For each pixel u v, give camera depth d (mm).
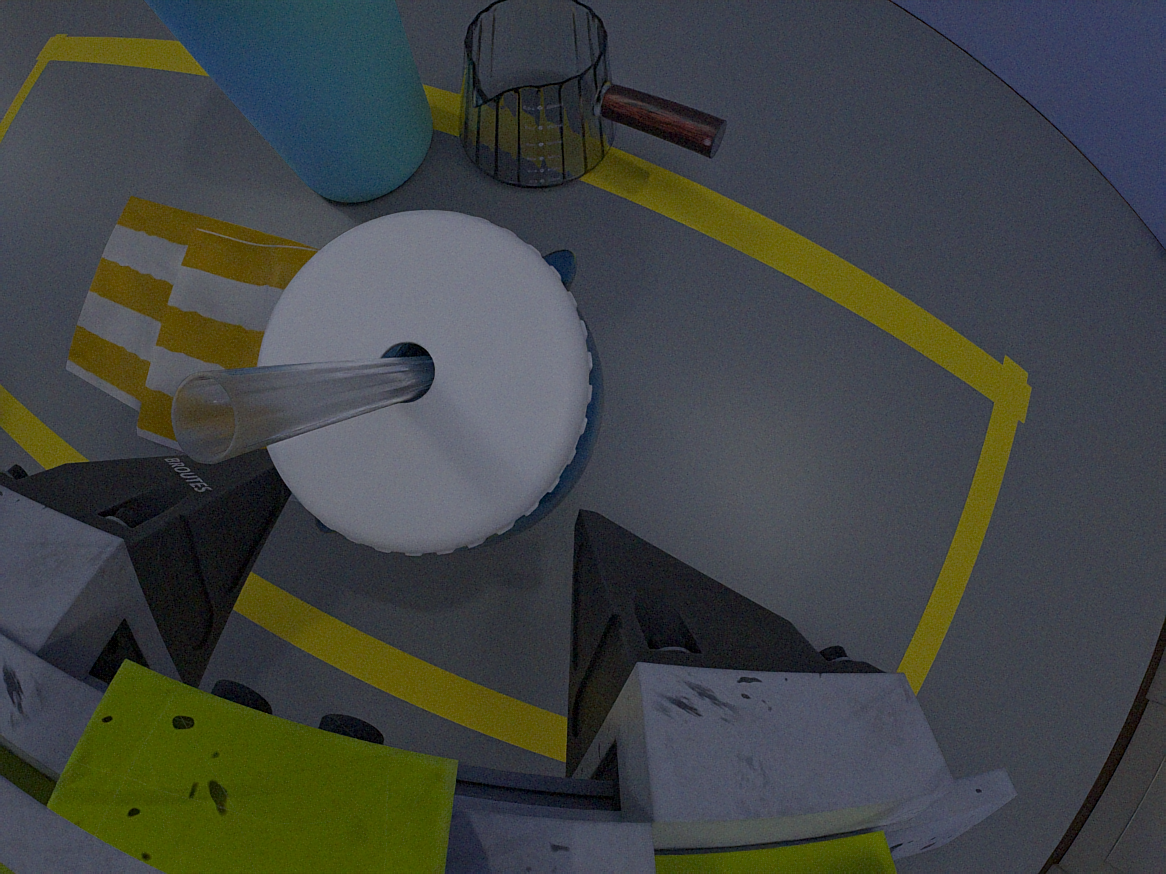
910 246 254
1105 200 272
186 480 76
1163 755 986
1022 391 257
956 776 250
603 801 57
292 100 142
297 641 227
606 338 241
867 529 248
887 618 247
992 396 255
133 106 225
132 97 225
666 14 249
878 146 255
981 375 255
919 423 251
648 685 56
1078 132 258
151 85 226
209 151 229
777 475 245
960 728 250
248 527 90
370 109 169
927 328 253
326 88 144
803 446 246
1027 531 256
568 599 237
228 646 224
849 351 249
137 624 53
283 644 227
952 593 250
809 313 248
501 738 233
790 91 252
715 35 250
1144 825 883
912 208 255
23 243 217
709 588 91
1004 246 260
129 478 69
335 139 173
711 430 243
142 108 226
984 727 252
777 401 246
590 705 78
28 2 212
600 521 117
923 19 261
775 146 250
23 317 217
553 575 237
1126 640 264
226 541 80
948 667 250
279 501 105
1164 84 161
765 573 243
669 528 241
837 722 56
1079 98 230
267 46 113
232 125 231
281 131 159
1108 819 1067
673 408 242
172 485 73
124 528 54
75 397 220
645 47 247
